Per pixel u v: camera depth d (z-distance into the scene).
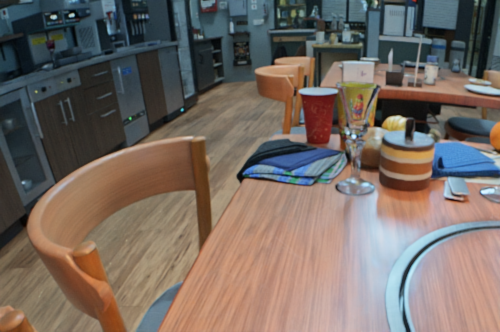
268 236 0.464
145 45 3.095
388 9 2.844
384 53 3.094
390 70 1.425
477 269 0.432
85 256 0.371
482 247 0.471
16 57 2.003
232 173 2.540
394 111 1.835
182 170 0.714
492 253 0.461
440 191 0.593
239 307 0.363
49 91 1.900
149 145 0.651
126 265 1.669
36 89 1.777
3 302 1.427
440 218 0.521
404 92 1.384
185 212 2.081
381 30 2.950
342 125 0.694
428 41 3.016
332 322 0.353
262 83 1.442
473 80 1.679
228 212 0.511
